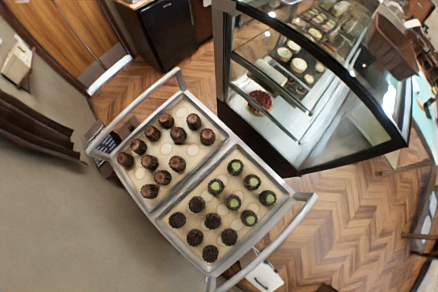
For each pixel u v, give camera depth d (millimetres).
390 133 245
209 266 445
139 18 962
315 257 1078
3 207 136
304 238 1145
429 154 597
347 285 917
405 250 901
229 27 467
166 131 587
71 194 493
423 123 628
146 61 1708
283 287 1001
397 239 993
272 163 1040
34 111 418
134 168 547
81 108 1214
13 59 282
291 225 371
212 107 1507
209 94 1549
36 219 243
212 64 1665
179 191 529
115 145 871
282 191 522
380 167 1302
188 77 1615
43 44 729
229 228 482
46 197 343
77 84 1322
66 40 923
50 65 898
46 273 150
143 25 1016
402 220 1065
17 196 211
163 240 890
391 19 291
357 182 1270
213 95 1546
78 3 752
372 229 1098
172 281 586
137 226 786
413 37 1315
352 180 1279
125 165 524
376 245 1027
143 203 505
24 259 114
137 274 465
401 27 272
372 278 881
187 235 441
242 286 1026
